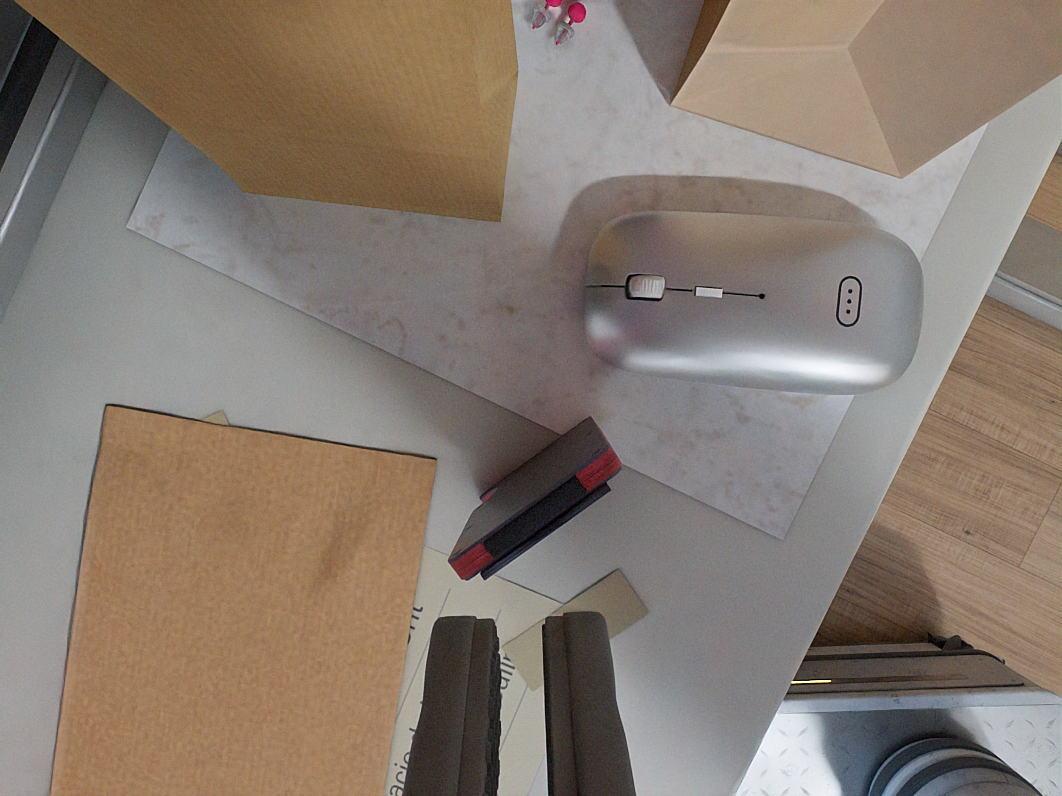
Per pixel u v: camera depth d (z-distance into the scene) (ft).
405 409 0.766
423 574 0.769
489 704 0.344
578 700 0.336
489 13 0.570
